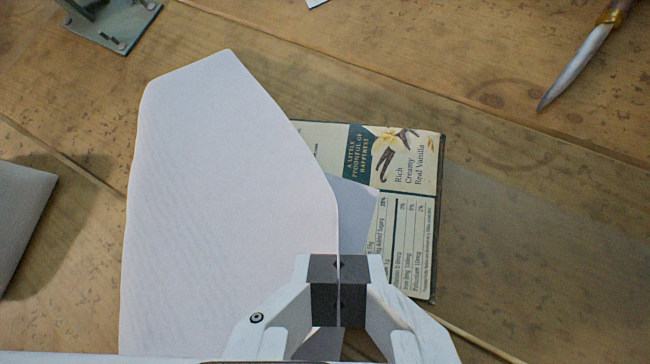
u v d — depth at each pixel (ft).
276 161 0.468
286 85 0.688
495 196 0.541
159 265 0.498
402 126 0.610
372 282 0.271
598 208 0.507
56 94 0.812
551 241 0.505
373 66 0.664
